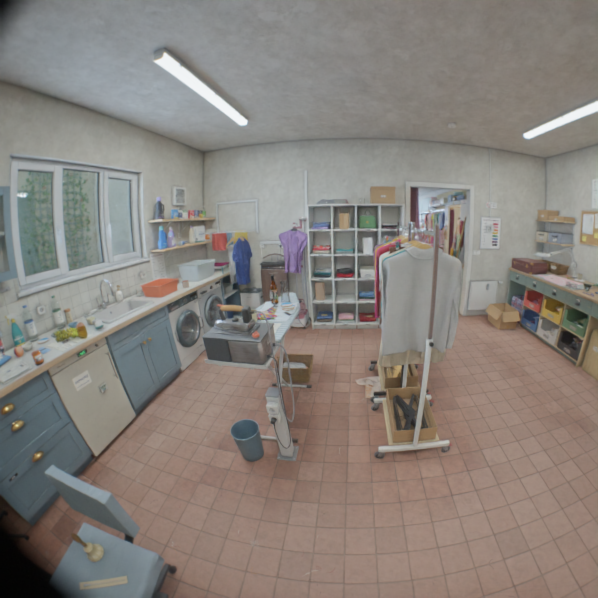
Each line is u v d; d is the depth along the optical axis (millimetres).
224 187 3557
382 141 3487
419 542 817
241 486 1121
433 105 2258
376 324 3612
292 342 3194
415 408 1786
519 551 634
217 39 1051
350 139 3472
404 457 1444
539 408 1719
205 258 3721
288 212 3669
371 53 1416
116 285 1884
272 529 869
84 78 853
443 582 572
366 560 731
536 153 3387
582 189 2792
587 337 2110
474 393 2085
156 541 582
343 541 841
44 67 518
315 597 518
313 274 3695
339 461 1418
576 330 2261
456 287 1407
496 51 1209
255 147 3450
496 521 855
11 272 649
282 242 3502
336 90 1993
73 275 1401
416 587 566
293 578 605
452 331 1467
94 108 1264
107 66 873
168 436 1373
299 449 1504
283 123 2734
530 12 763
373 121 2803
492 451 1387
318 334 3460
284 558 708
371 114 2584
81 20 419
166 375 1938
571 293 2375
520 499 953
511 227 3777
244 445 1284
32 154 798
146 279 2359
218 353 1165
